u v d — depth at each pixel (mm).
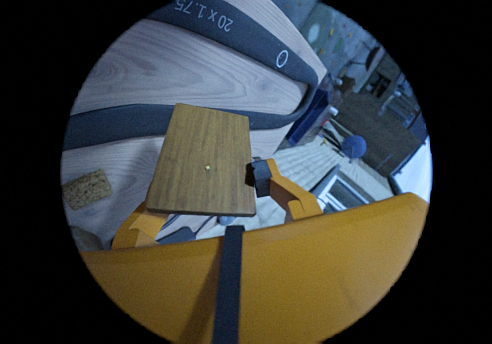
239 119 120
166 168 83
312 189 1212
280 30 174
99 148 128
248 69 188
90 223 170
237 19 129
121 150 146
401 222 53
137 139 151
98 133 113
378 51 2181
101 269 52
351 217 58
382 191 2322
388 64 4150
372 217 56
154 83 127
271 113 294
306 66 258
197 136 100
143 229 81
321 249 52
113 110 113
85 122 100
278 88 258
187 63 134
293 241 54
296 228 58
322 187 1219
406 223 52
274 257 52
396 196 62
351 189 1916
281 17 161
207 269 51
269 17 152
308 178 1330
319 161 1843
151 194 74
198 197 80
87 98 96
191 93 159
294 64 233
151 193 74
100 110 106
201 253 55
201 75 152
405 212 55
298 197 75
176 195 77
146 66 113
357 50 2551
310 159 1733
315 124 1589
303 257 51
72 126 92
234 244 55
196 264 52
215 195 83
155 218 87
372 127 3267
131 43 94
